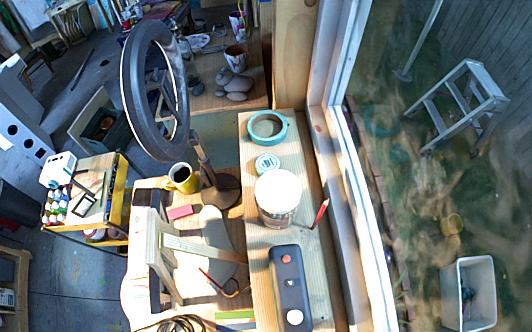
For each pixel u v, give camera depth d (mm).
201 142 1008
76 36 2456
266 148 563
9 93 1302
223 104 824
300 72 512
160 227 382
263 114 578
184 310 635
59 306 1175
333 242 501
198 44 977
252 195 514
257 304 426
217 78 773
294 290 377
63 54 2493
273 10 389
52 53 2340
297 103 611
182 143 430
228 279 671
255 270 452
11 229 1303
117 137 1589
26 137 1280
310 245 477
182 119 459
